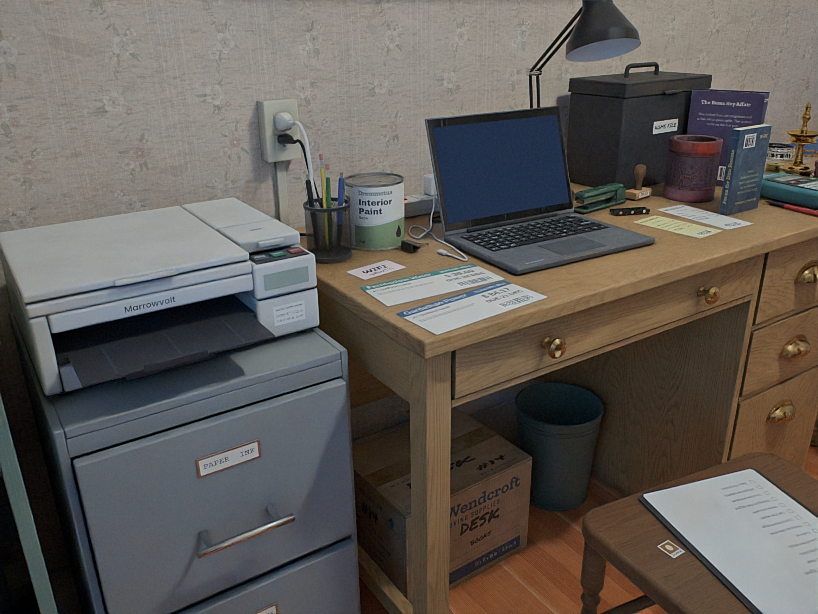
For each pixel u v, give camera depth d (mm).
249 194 1409
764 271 1404
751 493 1118
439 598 1170
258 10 1307
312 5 1359
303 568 1116
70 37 1158
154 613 991
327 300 1235
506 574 1590
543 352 1114
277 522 1006
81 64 1178
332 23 1392
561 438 1685
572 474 1738
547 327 1101
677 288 1257
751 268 1371
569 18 1712
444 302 1066
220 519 1002
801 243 1445
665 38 1914
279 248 1120
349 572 1175
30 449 1330
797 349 1536
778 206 1544
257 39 1323
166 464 929
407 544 1421
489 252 1245
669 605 931
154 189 1305
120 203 1281
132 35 1206
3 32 1106
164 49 1241
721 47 2051
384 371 1113
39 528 1387
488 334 1005
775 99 2275
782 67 2242
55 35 1145
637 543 1024
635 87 1607
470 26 1567
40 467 1350
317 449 1058
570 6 1702
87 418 883
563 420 1885
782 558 985
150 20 1214
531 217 1425
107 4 1172
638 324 1227
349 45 1426
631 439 1773
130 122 1247
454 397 1040
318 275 1190
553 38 1704
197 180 1344
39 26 1130
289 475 1044
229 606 1059
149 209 1312
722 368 1506
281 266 1036
